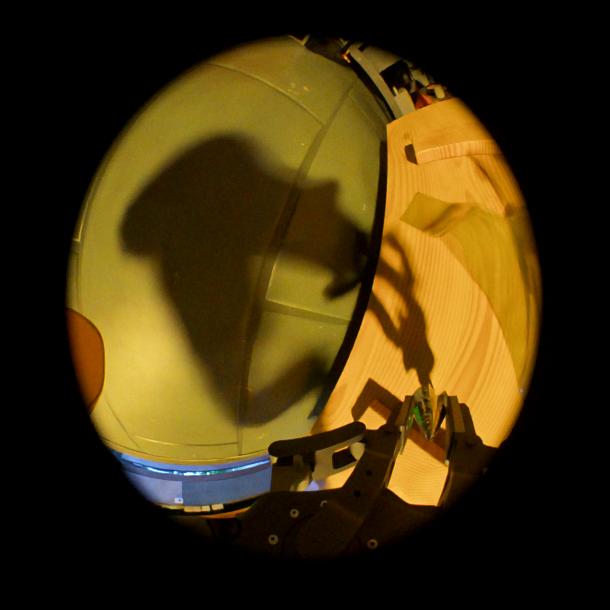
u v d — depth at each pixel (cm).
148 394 5.1
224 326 10.4
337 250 16.3
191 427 8.6
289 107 6.2
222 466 50.3
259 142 7.1
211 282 9.0
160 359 6.5
